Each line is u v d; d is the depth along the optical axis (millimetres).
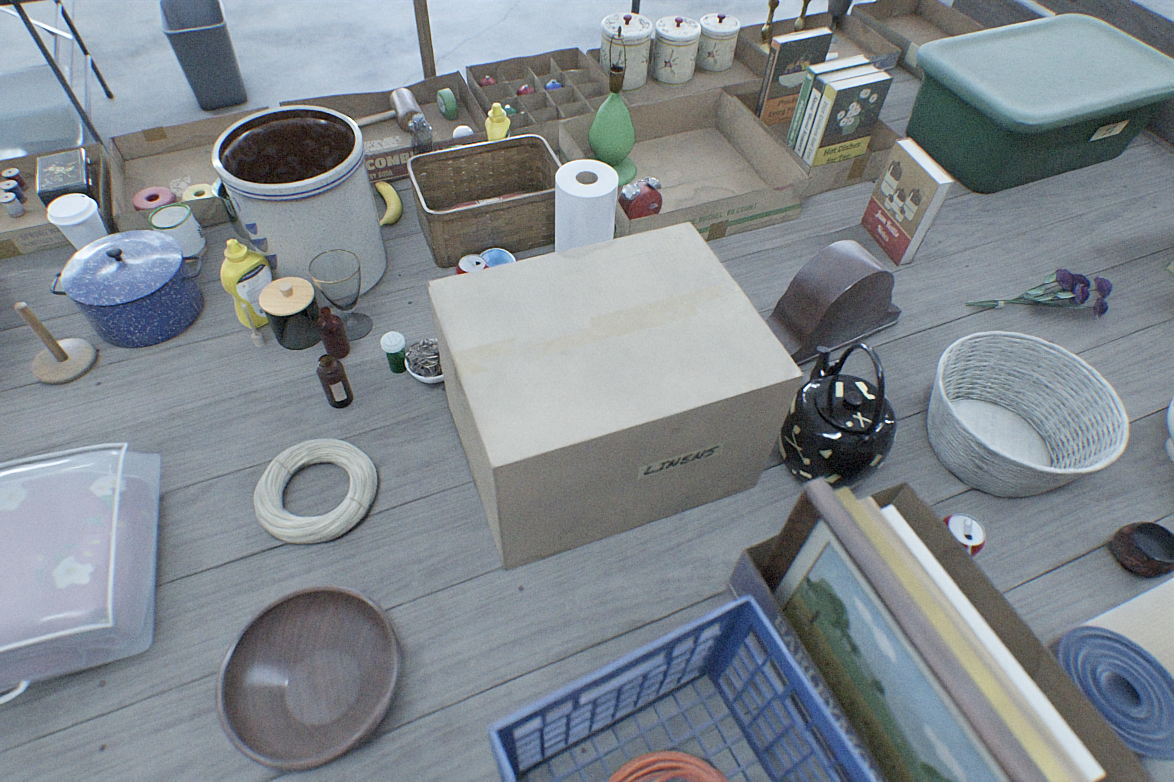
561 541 1127
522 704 1014
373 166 1717
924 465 1285
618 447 969
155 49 3740
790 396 1038
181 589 1107
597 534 1155
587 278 1116
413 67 3694
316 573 1129
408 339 1444
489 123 1665
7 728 978
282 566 1135
